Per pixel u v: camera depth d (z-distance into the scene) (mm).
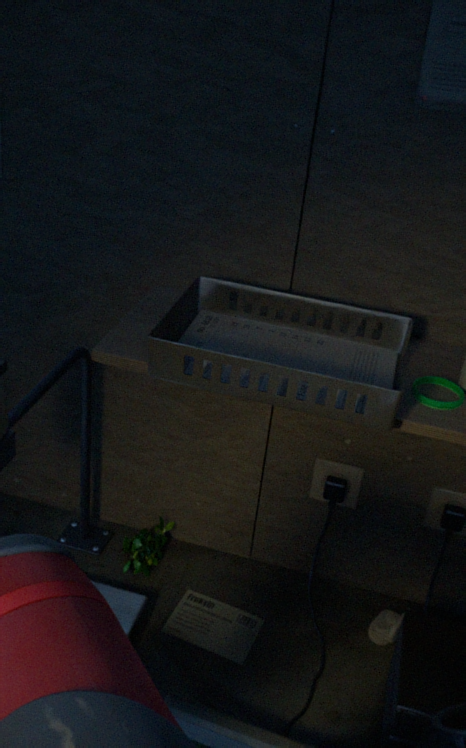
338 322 1089
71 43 1086
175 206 1156
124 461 1408
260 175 1101
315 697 1176
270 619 1304
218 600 1330
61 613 377
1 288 1306
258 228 1138
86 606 391
